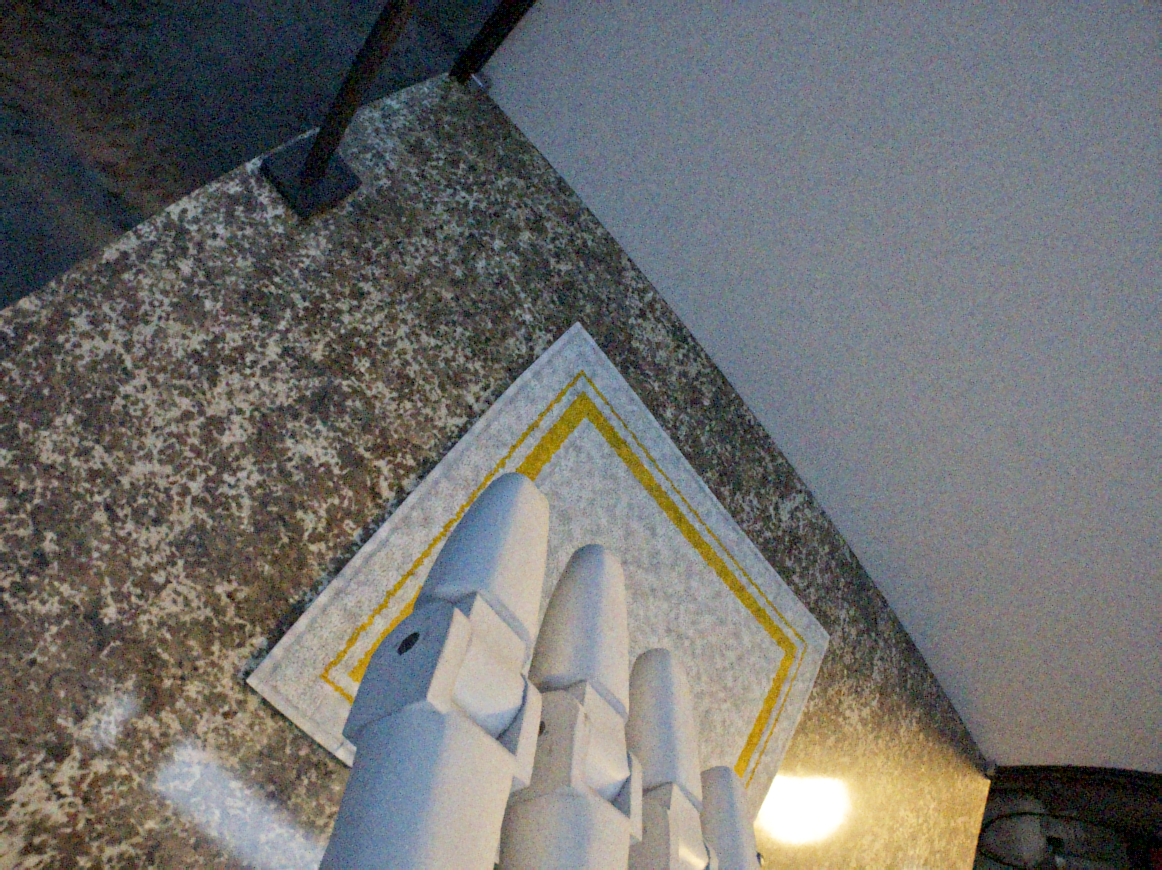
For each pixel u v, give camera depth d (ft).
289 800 1.081
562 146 1.956
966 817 2.641
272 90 4.143
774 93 1.517
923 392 1.860
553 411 1.735
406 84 4.942
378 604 1.312
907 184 1.489
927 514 2.144
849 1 1.250
